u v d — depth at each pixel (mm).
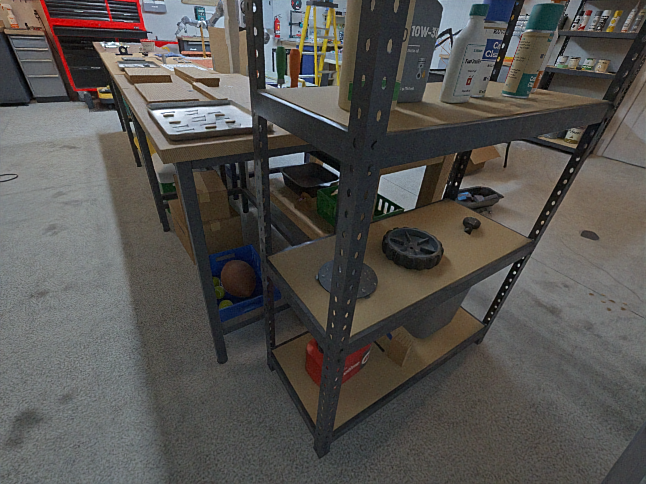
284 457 991
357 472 969
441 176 1458
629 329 1532
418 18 543
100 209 2178
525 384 1253
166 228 1989
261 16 615
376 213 1827
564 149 3930
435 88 836
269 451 1003
